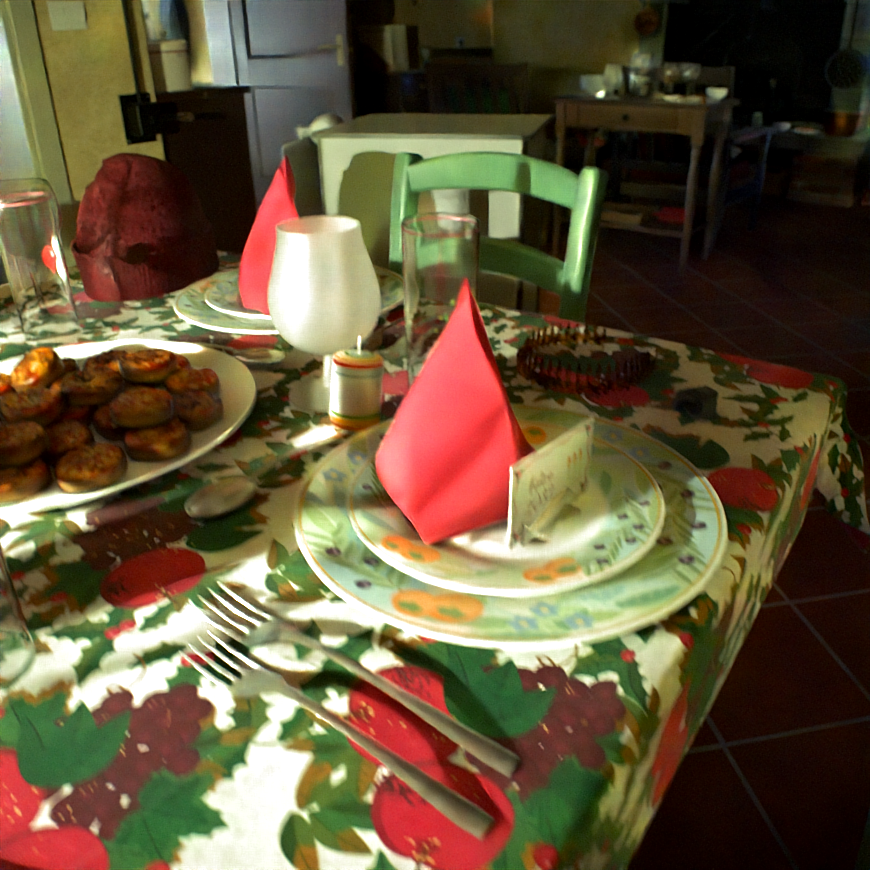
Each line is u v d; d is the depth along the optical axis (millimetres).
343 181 1569
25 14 2107
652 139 4035
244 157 2955
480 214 1537
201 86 2923
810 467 637
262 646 399
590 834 314
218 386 664
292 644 400
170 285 954
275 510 514
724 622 461
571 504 492
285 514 509
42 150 2259
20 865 288
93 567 460
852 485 720
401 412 461
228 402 650
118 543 482
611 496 488
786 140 5124
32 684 375
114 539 486
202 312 836
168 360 658
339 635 405
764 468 548
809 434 598
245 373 676
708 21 5798
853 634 1459
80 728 350
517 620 388
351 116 4469
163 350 677
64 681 377
